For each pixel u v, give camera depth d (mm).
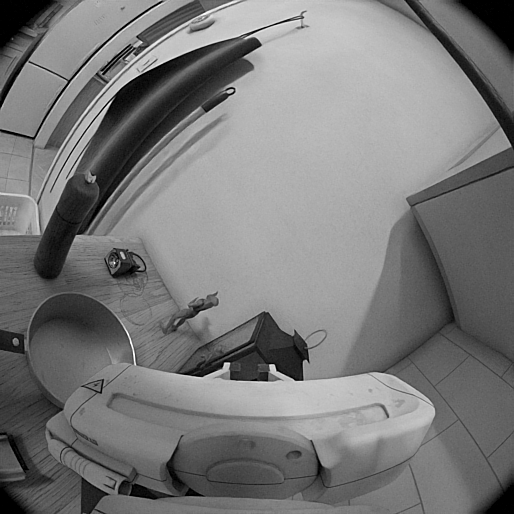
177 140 422
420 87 258
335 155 350
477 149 171
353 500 119
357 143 336
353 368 381
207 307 349
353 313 373
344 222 362
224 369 144
